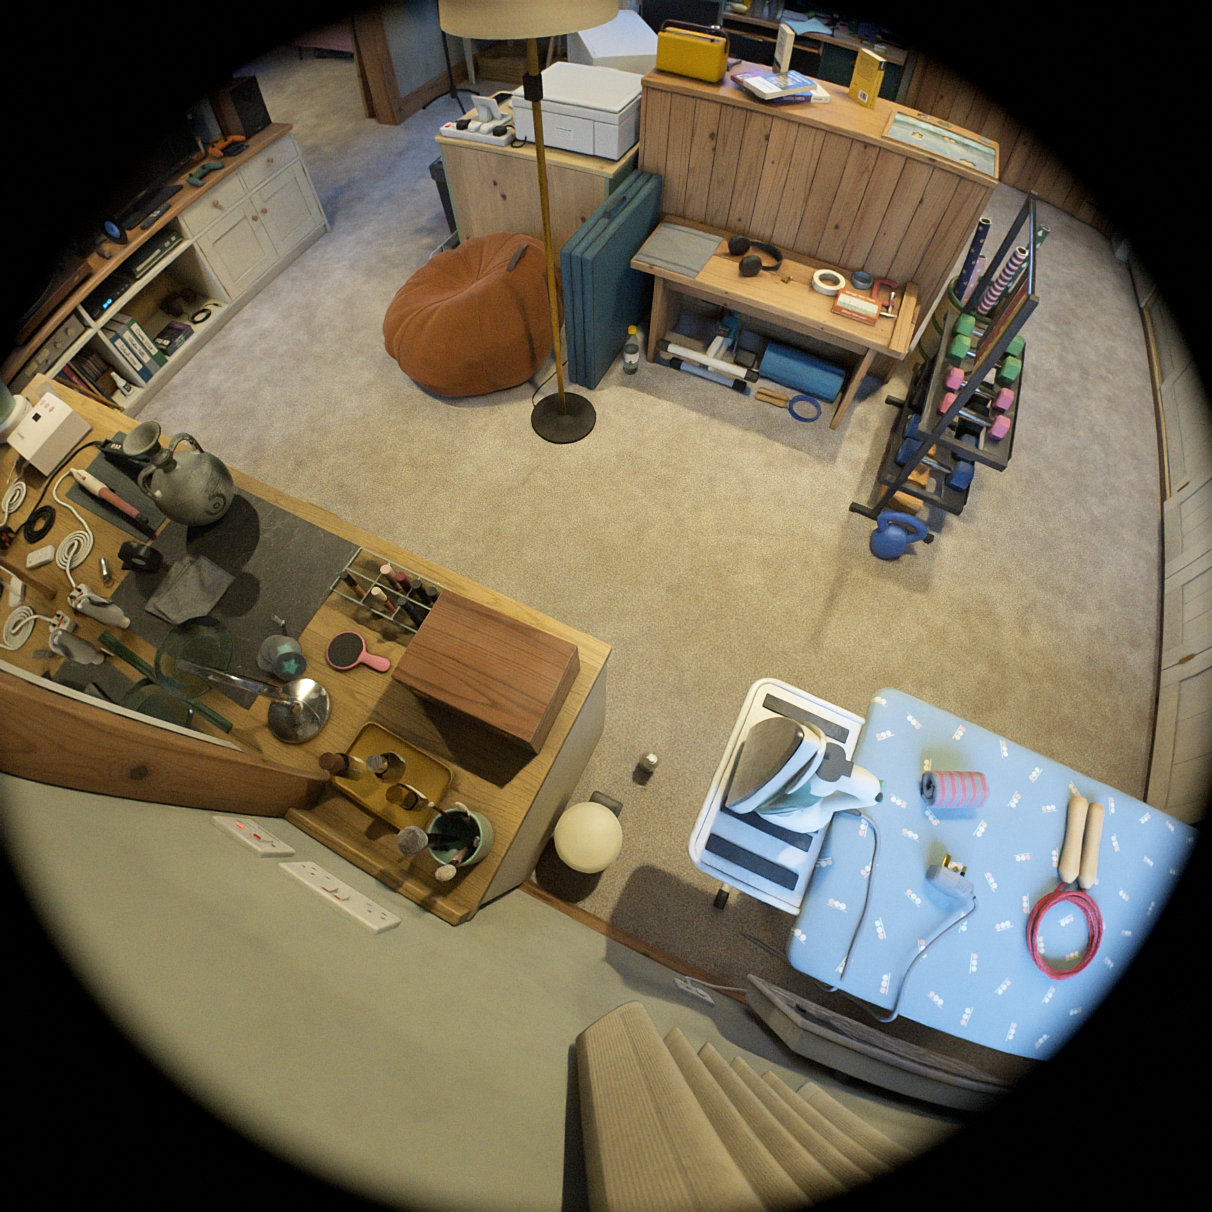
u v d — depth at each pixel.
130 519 1.151
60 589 1.086
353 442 2.175
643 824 1.607
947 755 0.804
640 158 1.925
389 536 2.000
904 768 0.799
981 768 0.795
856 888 0.735
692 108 1.691
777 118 1.605
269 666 0.986
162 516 1.152
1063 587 1.894
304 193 2.504
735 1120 0.307
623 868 1.560
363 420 2.220
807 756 0.561
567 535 1.994
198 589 1.070
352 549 1.111
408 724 0.971
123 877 0.383
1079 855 0.713
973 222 1.587
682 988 1.121
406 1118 0.299
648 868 1.559
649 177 1.923
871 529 1.993
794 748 0.557
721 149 1.774
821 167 1.679
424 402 2.252
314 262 2.662
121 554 1.032
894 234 1.753
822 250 1.927
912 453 1.766
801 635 1.834
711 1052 0.507
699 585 1.910
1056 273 2.652
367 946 0.546
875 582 1.908
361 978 0.466
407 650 0.889
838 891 0.734
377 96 3.101
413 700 0.988
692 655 1.810
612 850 1.347
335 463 2.136
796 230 1.908
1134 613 1.849
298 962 0.429
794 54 2.973
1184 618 1.652
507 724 0.841
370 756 0.855
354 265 2.637
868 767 0.801
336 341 2.413
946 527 1.996
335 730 0.967
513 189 2.118
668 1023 0.824
